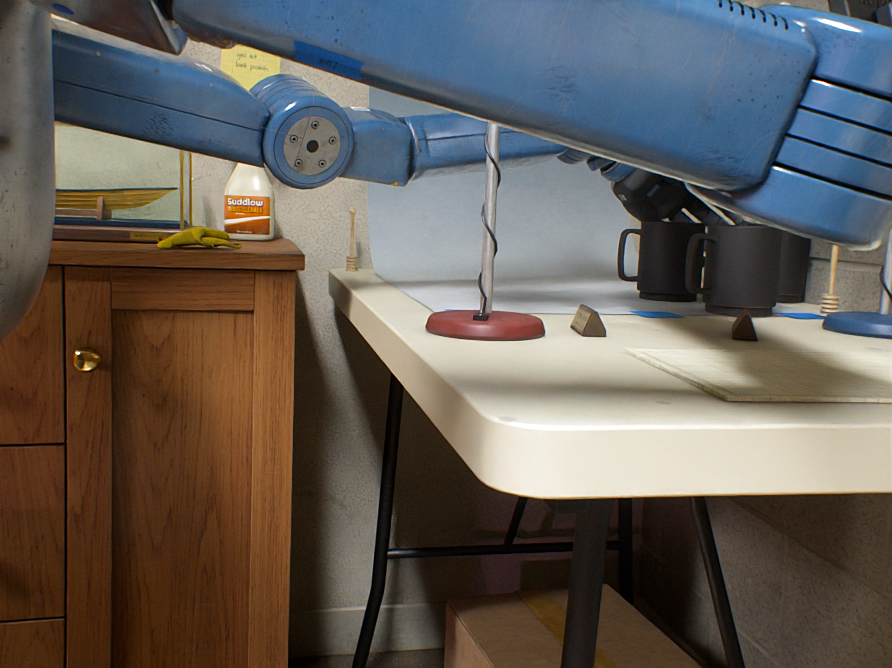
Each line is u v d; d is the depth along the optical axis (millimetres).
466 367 723
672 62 455
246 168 1527
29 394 1215
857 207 480
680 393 653
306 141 1066
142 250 1208
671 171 480
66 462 1246
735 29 454
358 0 429
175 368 1254
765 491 574
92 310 1216
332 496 1771
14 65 564
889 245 1016
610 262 1700
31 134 577
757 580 1488
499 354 790
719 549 1603
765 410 608
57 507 1241
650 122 464
